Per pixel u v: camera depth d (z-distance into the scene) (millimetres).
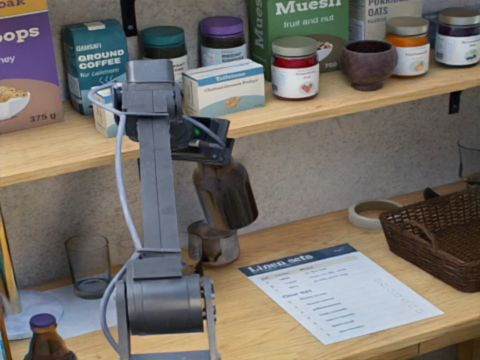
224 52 1874
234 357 1830
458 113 2314
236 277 2060
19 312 1938
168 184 1238
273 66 1844
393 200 2326
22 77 1739
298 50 1809
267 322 1921
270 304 1973
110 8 1850
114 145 1721
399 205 2256
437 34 1973
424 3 2131
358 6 1967
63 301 2000
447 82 1927
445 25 1950
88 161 1681
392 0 1967
